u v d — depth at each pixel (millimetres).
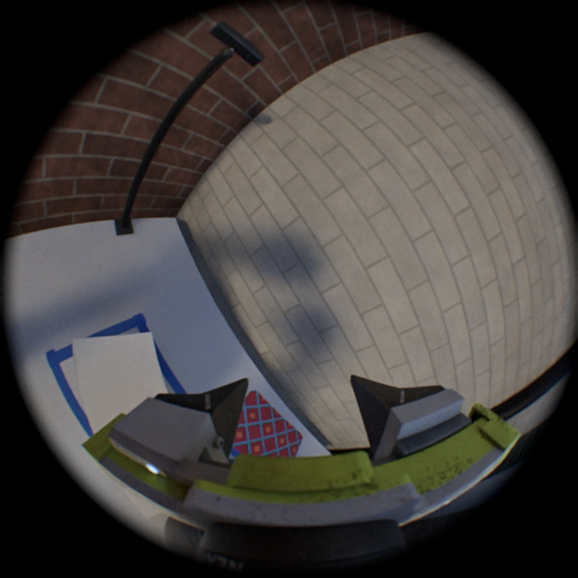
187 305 475
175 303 444
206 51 126
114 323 273
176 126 309
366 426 75
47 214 147
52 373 95
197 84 153
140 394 138
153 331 354
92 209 310
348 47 193
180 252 531
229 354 514
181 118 293
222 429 64
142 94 146
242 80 265
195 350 430
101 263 284
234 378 481
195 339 447
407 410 51
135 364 153
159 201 550
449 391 52
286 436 485
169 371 340
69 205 213
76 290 206
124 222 345
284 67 259
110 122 147
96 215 343
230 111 365
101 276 276
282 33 130
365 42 163
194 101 263
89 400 80
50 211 154
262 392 531
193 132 369
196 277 548
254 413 458
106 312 264
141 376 152
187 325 446
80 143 118
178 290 470
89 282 243
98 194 292
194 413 55
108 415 90
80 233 235
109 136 178
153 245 448
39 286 113
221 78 230
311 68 282
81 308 208
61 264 177
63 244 185
